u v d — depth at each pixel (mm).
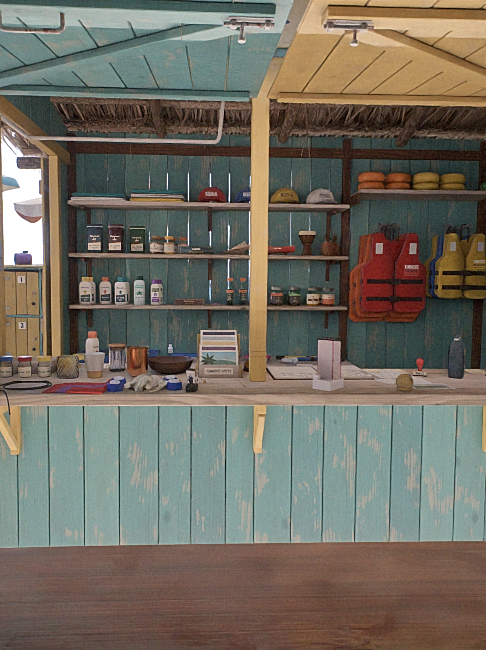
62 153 3334
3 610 259
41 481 2157
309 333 3712
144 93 1929
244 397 1947
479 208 3668
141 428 2160
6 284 5096
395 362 3754
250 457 2189
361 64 1575
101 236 3395
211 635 241
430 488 2233
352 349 3734
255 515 2207
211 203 3383
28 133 2747
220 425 2175
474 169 3687
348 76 1715
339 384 2051
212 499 2194
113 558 306
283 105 3341
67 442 2151
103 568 296
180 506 2190
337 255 3557
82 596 270
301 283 3686
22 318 5124
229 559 306
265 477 2198
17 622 250
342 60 1536
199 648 233
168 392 1957
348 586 281
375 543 326
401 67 1606
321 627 248
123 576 288
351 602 267
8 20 1256
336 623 251
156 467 2173
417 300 3454
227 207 3436
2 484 2149
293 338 3709
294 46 1414
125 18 1162
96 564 300
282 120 3672
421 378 2259
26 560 304
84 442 2156
